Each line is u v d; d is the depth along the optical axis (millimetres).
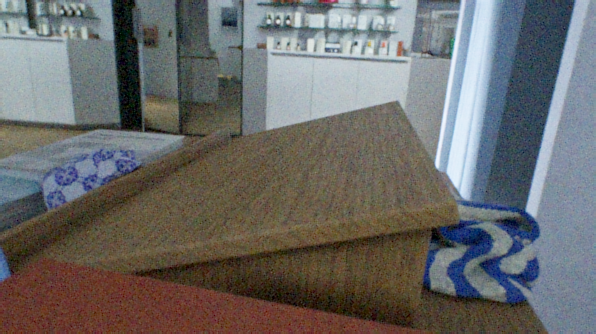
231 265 269
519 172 1764
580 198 748
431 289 312
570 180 742
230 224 238
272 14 3579
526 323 283
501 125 1724
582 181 739
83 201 344
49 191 388
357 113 586
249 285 271
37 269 122
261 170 366
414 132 358
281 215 230
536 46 1616
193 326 101
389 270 248
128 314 104
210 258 223
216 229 235
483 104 1370
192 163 517
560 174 742
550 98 1659
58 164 513
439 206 191
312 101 3494
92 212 351
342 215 206
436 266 316
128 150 547
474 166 1419
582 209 752
